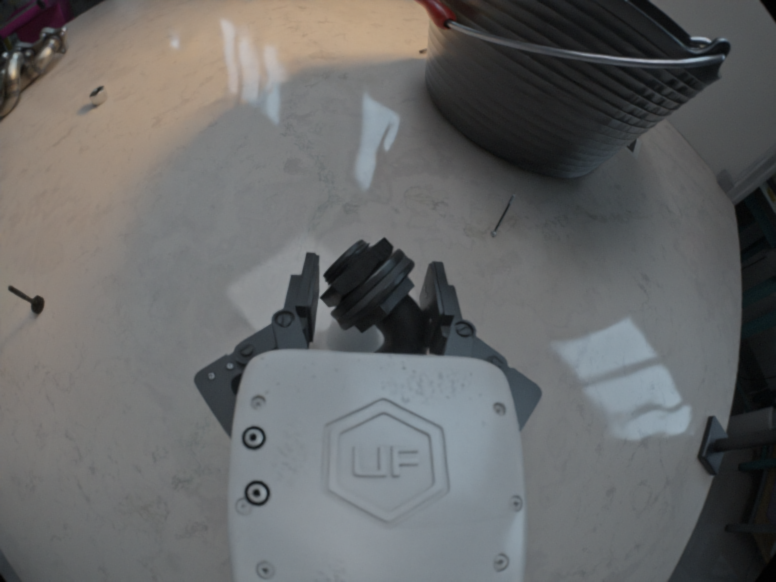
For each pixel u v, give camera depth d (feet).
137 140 0.932
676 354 0.939
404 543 0.246
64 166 0.851
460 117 1.045
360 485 0.286
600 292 0.970
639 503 0.712
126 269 0.766
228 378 0.419
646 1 0.744
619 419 0.814
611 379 0.860
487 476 0.302
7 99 0.836
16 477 0.453
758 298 2.048
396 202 0.965
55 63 1.113
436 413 0.348
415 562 0.233
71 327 0.673
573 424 0.792
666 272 1.079
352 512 0.263
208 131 0.979
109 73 1.075
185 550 0.535
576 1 0.456
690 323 1.009
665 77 0.510
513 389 0.460
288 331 0.459
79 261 0.744
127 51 1.157
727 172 1.538
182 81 1.074
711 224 1.341
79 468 0.542
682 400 0.871
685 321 1.007
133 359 0.687
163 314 0.743
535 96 0.771
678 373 0.910
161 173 0.893
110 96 1.010
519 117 0.872
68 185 0.826
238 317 0.775
